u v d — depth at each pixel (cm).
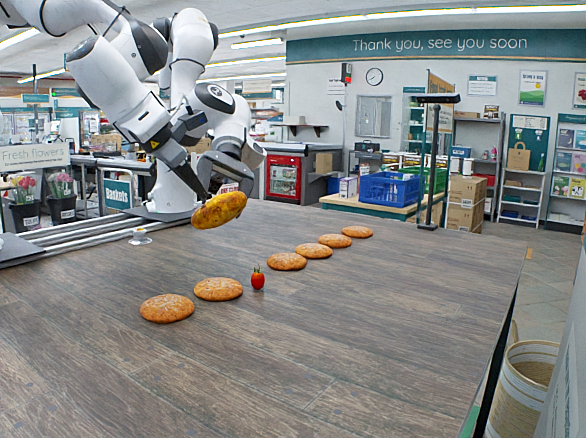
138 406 47.3
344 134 712.8
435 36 608.5
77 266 94.5
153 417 45.6
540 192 571.3
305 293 84.8
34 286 80.9
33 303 72.9
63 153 295.6
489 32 562.9
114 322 68.3
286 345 64.1
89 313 70.9
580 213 544.4
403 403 50.1
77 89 65.0
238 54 1071.4
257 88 1263.0
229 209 81.2
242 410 48.2
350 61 695.9
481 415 143.8
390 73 663.5
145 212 144.2
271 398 50.8
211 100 91.9
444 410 48.4
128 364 56.1
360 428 45.5
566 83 521.4
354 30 680.7
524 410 137.2
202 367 56.9
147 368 55.6
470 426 136.5
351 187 274.5
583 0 396.4
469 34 579.6
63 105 1401.4
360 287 88.8
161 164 141.6
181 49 101.1
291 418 47.1
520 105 562.7
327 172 653.5
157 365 56.5
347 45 692.3
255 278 84.2
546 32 519.4
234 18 692.1
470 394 51.4
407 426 45.7
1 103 1203.8
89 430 42.0
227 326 69.5
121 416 45.1
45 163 284.2
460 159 593.2
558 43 514.1
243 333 67.4
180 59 101.5
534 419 134.4
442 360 60.1
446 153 602.6
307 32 730.0
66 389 48.8
